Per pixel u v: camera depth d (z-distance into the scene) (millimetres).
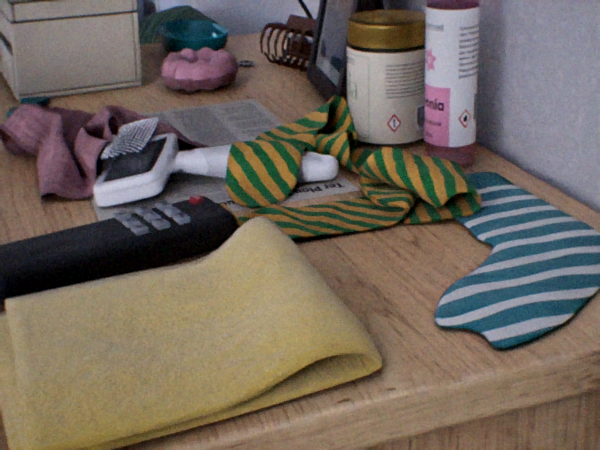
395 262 651
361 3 942
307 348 501
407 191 736
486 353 538
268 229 605
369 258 658
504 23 861
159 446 467
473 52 798
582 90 763
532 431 553
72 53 1068
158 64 1207
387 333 561
